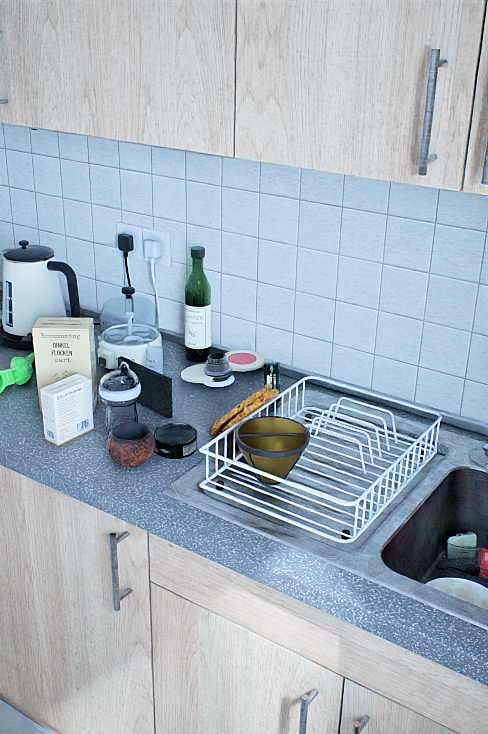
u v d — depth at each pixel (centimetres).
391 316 170.2
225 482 148.9
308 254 176.4
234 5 130.2
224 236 187.4
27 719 210.0
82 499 147.8
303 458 153.7
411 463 155.6
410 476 148.3
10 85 163.8
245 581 136.7
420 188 157.3
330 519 139.2
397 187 159.9
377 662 126.1
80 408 160.1
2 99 164.6
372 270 169.1
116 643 164.3
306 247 176.1
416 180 123.1
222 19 132.2
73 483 147.7
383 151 124.4
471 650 111.7
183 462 154.0
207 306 189.2
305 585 123.7
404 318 168.7
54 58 154.9
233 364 186.8
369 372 177.9
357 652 127.8
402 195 159.9
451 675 118.8
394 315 169.7
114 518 150.9
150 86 144.6
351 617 120.6
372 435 165.5
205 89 138.5
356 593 121.7
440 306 163.3
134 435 157.1
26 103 163.0
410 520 140.0
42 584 172.3
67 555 163.5
